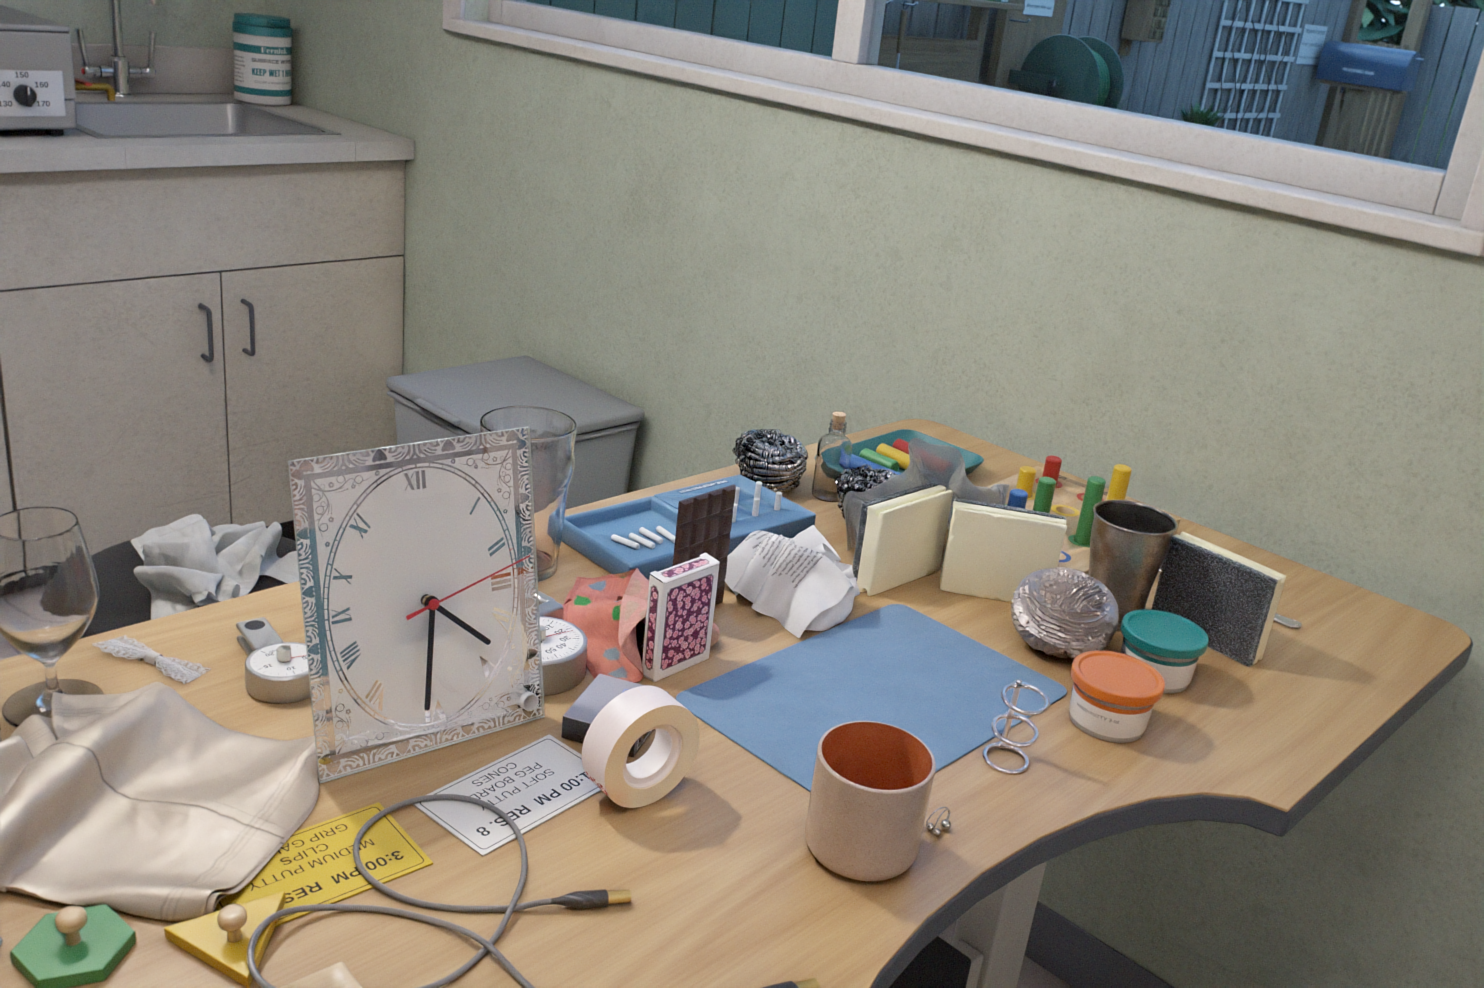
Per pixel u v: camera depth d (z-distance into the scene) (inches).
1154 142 63.00
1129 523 50.66
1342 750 43.32
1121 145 64.23
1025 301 67.57
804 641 46.11
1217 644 48.90
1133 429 64.64
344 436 110.42
